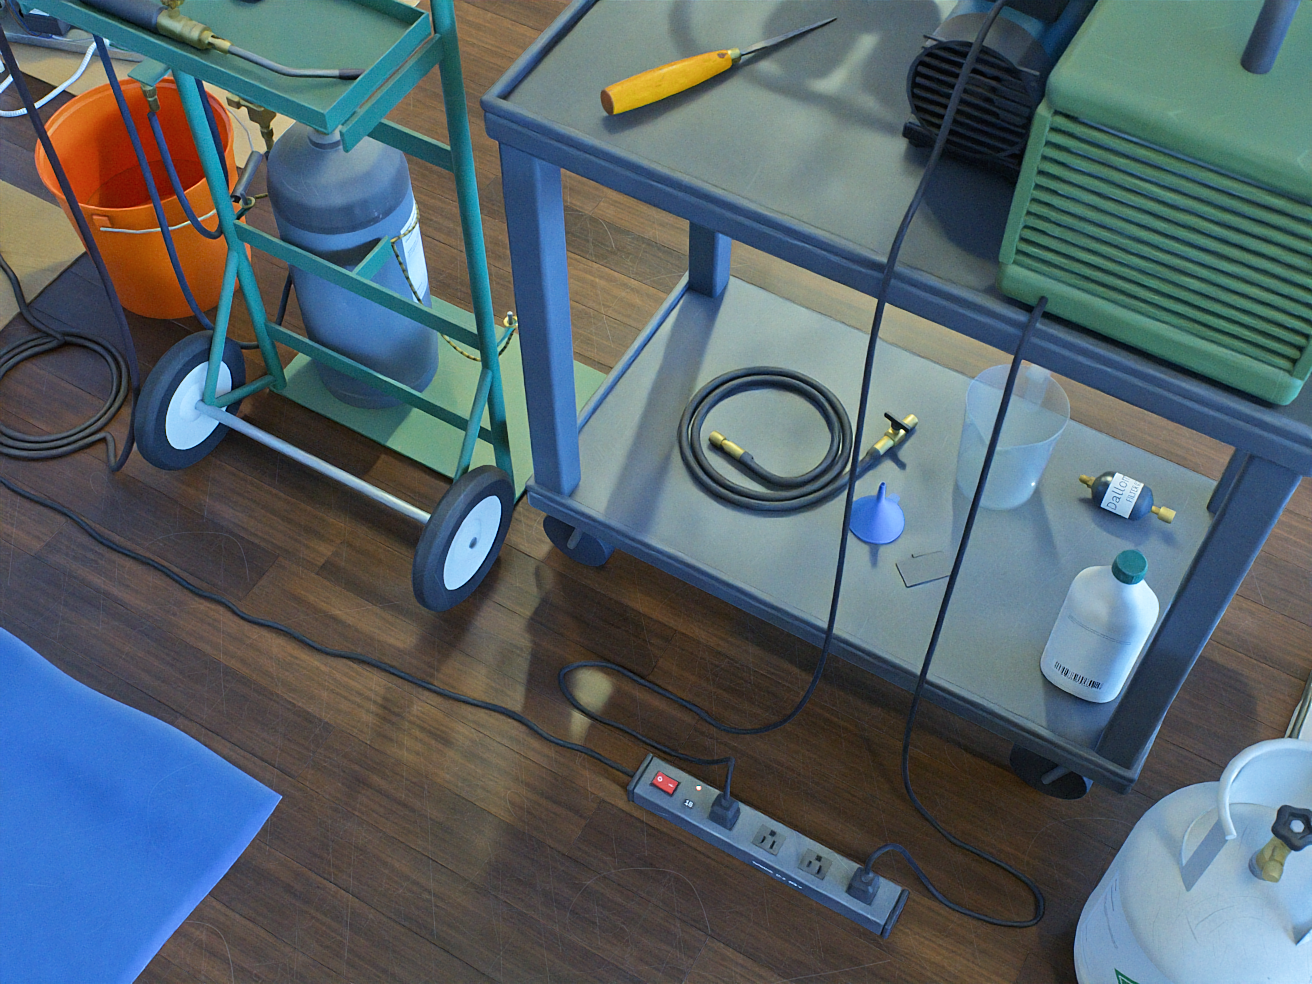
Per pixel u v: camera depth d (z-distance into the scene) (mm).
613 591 2072
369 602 2061
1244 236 1122
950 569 1854
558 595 2068
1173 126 1081
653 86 1411
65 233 2435
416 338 2156
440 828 1882
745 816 1854
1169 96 1087
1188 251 1154
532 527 2129
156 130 1832
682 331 2067
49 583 2076
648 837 1876
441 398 2241
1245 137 1066
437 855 1862
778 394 2007
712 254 2034
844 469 1940
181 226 2154
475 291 1791
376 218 1943
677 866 1855
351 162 1910
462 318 2327
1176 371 1257
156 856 1858
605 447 1958
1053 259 1227
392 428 2210
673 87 1422
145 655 2015
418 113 2598
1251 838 1499
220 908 1824
